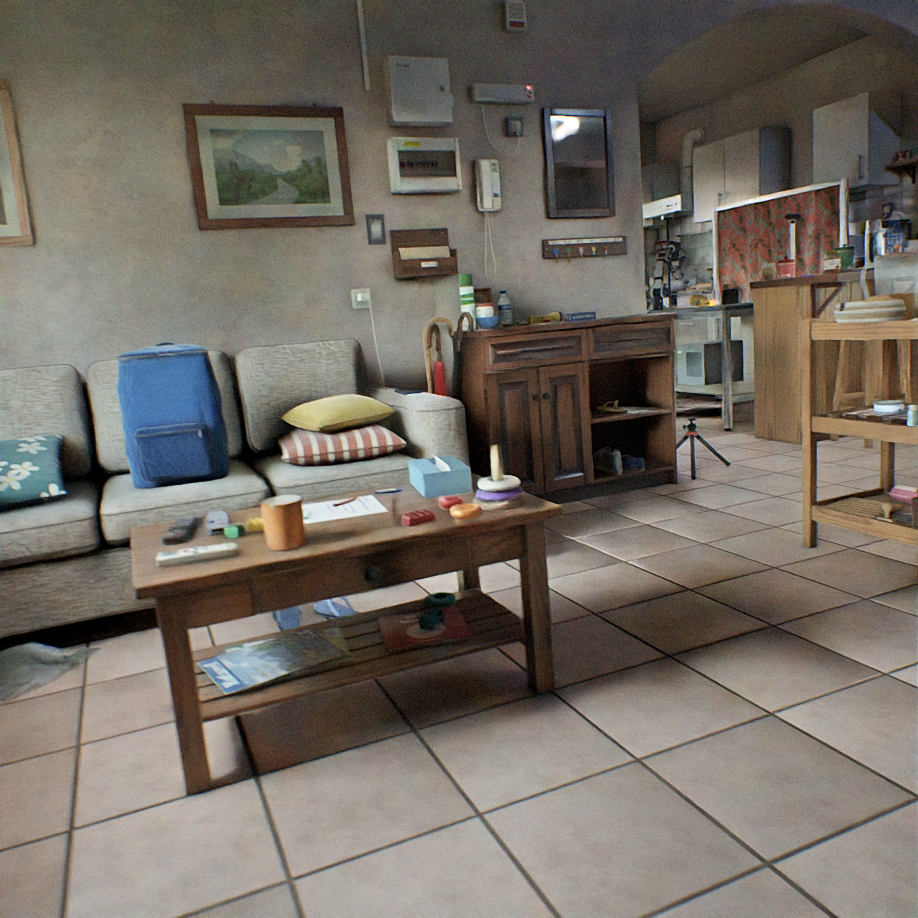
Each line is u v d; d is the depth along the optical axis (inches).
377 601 99.06
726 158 259.27
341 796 58.77
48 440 99.67
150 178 117.38
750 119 264.48
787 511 124.01
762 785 55.98
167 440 94.66
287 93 123.38
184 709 59.35
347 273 130.87
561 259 146.19
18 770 66.13
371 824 55.22
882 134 213.68
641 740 62.95
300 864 51.70
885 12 168.87
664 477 148.31
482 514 68.03
